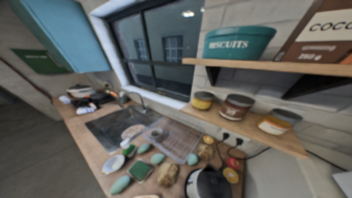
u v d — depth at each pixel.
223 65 0.218
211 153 0.550
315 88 0.205
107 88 1.289
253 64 0.187
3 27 1.112
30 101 1.489
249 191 0.398
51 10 0.588
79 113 0.857
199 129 0.720
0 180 0.971
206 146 0.584
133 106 1.065
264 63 0.177
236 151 0.591
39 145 1.349
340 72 0.137
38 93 1.517
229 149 0.547
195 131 0.739
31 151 1.264
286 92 0.310
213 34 0.208
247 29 0.173
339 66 0.134
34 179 0.988
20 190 0.906
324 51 0.169
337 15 0.144
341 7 0.139
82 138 0.642
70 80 1.739
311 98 0.291
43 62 1.358
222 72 0.395
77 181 0.985
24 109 2.167
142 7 0.522
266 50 0.287
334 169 0.253
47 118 1.900
